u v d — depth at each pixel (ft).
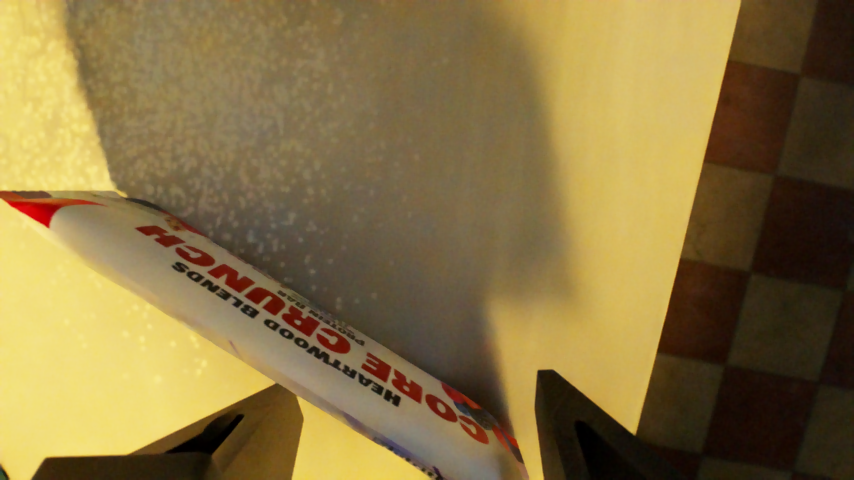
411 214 0.492
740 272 3.242
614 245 0.488
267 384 0.515
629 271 0.489
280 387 0.416
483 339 0.502
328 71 0.481
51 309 0.515
